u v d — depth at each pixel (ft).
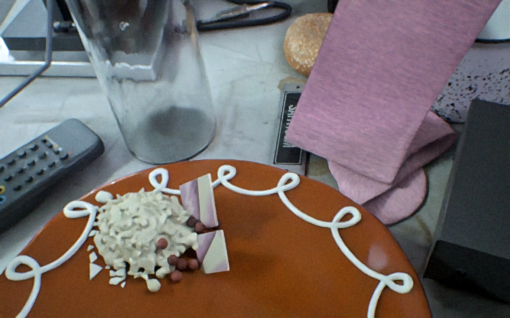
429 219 1.078
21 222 1.175
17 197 1.138
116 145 1.313
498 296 0.921
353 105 1.118
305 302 0.796
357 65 1.055
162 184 0.970
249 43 1.552
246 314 0.792
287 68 1.455
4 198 1.139
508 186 0.922
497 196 0.910
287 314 0.786
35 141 1.257
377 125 1.128
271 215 0.911
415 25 0.954
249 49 1.532
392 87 1.071
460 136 1.132
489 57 1.075
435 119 1.202
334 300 0.794
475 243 0.852
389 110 1.108
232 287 0.825
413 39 0.978
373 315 0.766
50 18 1.406
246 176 0.976
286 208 0.918
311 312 0.784
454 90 1.166
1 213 1.117
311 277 0.824
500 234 0.859
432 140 1.178
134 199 0.918
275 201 0.931
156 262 0.847
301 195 0.935
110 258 0.858
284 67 1.459
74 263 0.883
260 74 1.448
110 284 0.849
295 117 1.161
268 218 0.907
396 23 0.962
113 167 1.262
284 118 1.308
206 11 1.695
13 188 1.147
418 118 1.107
